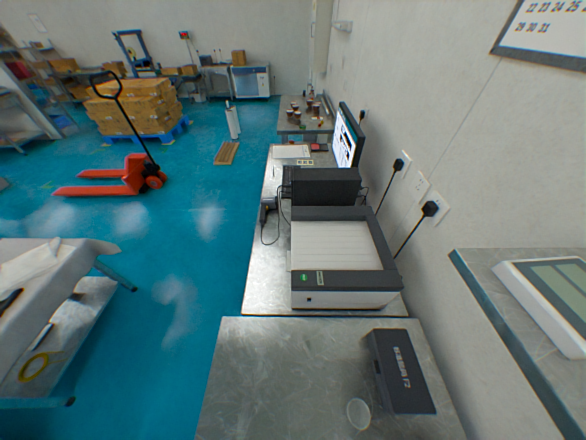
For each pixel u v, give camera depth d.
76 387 1.144
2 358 0.796
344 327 0.623
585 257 0.254
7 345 0.811
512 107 0.383
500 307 0.214
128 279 1.626
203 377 1.166
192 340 1.304
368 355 0.570
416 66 0.683
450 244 0.540
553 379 0.170
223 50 4.731
